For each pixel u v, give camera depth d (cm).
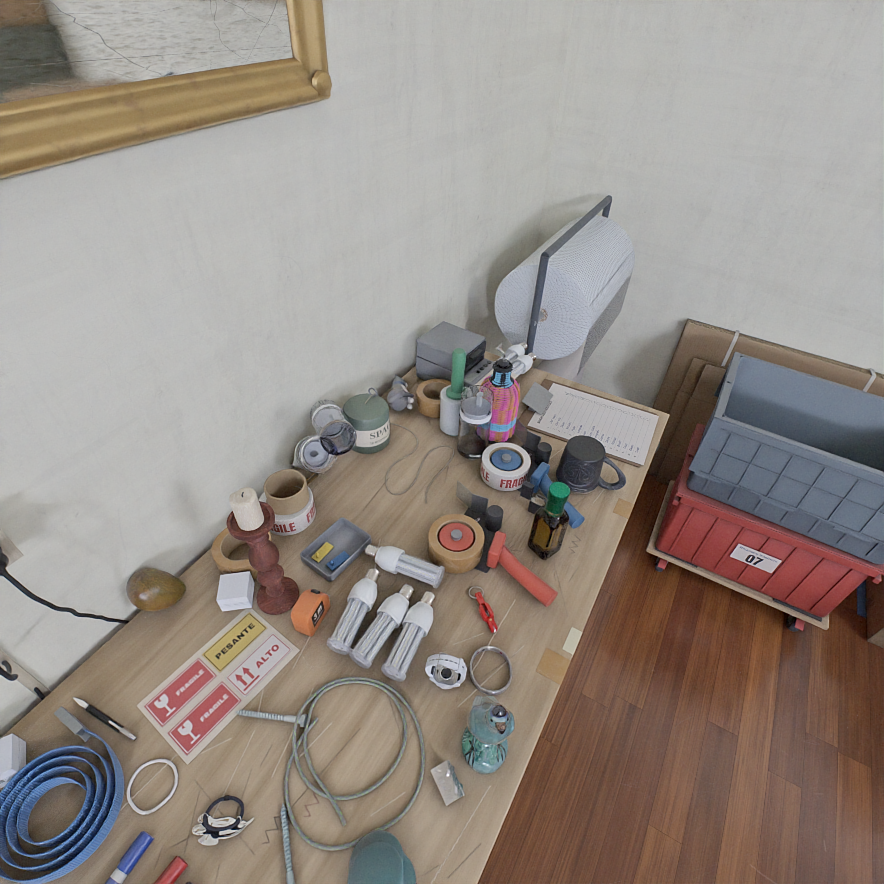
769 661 165.6
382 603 90.5
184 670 83.6
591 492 116.1
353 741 77.1
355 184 102.6
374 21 90.7
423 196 125.4
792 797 137.2
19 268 58.0
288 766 73.7
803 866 125.9
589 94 170.7
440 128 121.0
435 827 69.4
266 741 76.6
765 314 182.2
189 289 78.7
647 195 179.6
